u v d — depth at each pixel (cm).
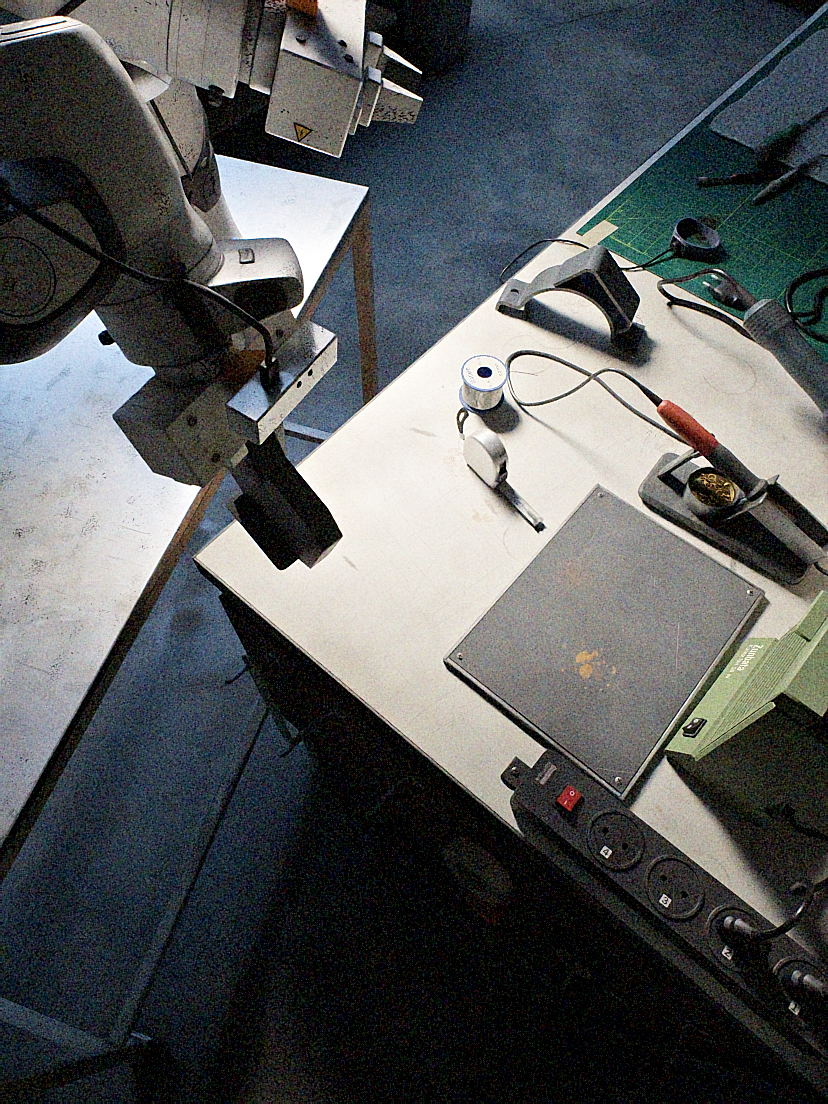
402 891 139.3
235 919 136.8
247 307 46.2
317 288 100.8
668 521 79.5
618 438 84.8
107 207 39.5
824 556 72.6
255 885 139.6
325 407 195.6
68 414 88.5
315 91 49.8
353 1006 130.3
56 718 70.7
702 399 87.7
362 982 132.1
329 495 80.7
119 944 134.7
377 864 141.6
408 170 244.4
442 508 80.0
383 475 82.0
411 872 140.9
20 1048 126.9
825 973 55.5
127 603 76.6
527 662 70.7
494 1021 129.4
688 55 279.4
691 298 95.9
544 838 63.8
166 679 159.0
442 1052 127.2
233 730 153.8
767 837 64.0
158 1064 126.0
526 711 68.4
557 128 256.3
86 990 131.1
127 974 132.4
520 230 230.4
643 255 99.4
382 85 53.1
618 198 105.1
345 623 73.4
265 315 46.9
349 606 74.3
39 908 137.4
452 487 81.3
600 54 279.2
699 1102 71.1
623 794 64.9
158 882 139.7
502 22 289.7
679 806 65.2
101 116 37.6
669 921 57.2
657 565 75.9
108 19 48.4
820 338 91.8
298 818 145.5
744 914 57.5
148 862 141.4
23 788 67.5
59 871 140.5
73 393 90.1
